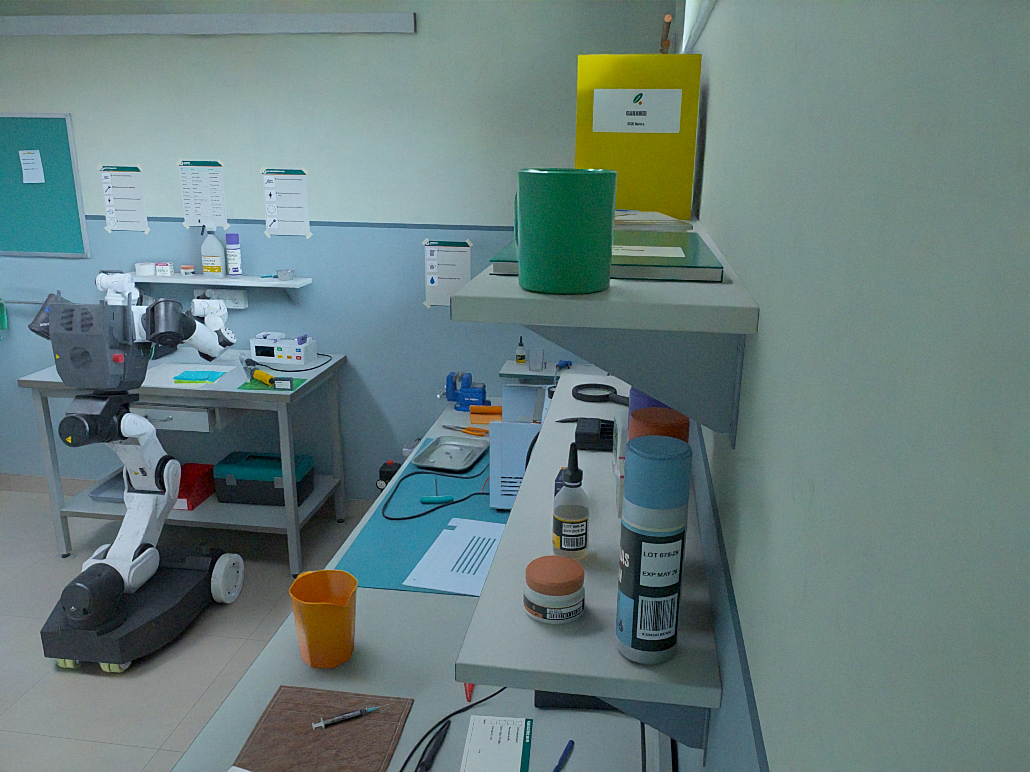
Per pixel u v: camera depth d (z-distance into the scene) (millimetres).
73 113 3764
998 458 207
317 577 1557
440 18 3420
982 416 218
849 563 338
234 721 1362
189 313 3446
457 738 1330
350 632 1513
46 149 3819
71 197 3869
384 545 1953
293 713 1376
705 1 1271
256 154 3696
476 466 2431
